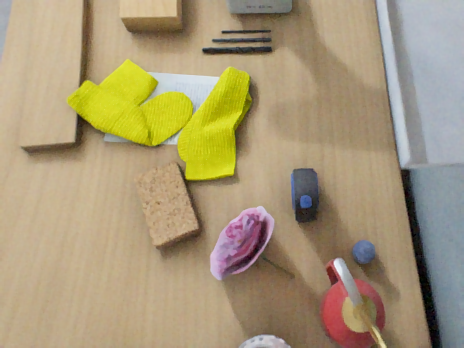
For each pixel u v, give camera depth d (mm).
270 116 700
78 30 719
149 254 610
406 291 608
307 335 581
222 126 664
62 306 584
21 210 627
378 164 677
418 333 590
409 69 337
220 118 683
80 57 702
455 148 314
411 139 315
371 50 758
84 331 574
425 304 663
